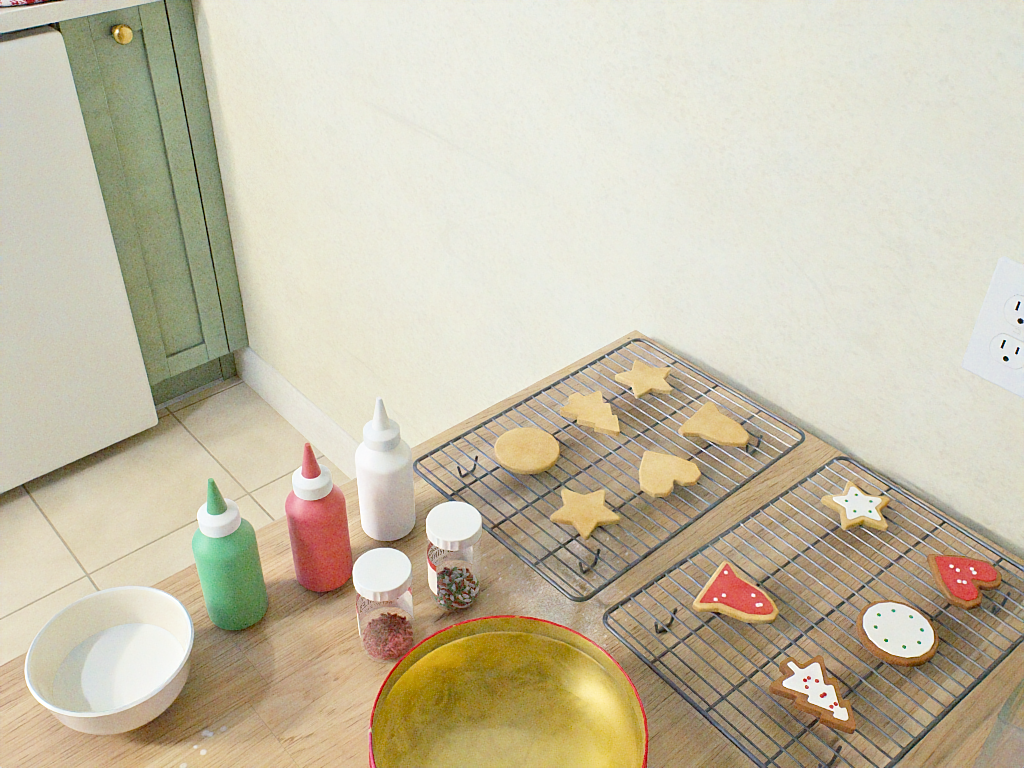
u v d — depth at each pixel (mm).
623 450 1037
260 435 2194
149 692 769
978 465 949
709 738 776
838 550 905
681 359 1163
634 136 1118
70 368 1947
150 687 772
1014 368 876
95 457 2130
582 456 999
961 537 948
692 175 1076
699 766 757
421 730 774
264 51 1679
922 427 980
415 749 761
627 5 1052
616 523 924
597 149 1170
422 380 1714
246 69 1753
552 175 1249
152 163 1910
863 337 991
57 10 1627
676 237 1130
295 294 1969
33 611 1807
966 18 796
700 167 1063
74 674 780
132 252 1961
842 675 823
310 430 2152
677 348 1201
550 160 1241
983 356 895
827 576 907
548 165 1247
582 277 1283
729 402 1102
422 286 1592
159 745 763
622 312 1251
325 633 848
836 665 831
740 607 841
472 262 1458
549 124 1216
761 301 1072
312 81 1599
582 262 1271
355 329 1831
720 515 966
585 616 867
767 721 788
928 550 934
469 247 1449
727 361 1146
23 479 1994
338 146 1618
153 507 2017
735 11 955
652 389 1078
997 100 803
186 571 899
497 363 1514
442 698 796
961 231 870
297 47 1593
